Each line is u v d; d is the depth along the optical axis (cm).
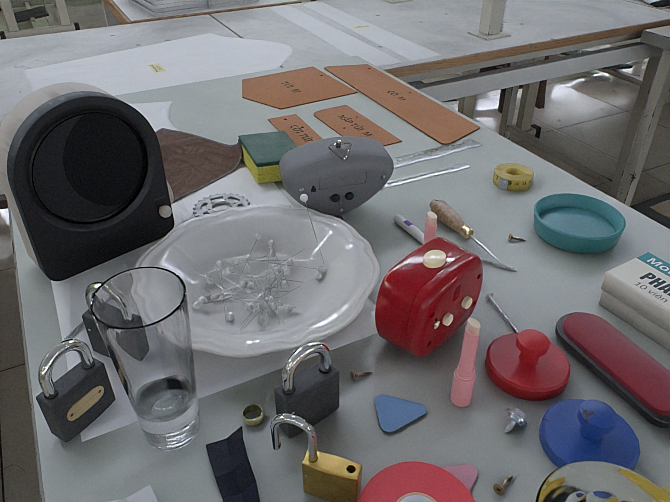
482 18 152.6
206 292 57.1
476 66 148.4
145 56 141.1
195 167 82.5
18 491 130.1
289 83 110.5
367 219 71.6
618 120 295.9
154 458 44.3
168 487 42.3
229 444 44.5
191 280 59.4
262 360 52.1
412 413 47.0
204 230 63.3
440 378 50.6
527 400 48.5
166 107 101.0
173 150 86.7
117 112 58.0
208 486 42.3
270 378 50.7
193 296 57.7
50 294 60.2
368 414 47.5
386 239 68.0
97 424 46.5
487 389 49.5
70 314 57.3
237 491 41.8
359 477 39.5
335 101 103.4
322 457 40.3
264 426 46.6
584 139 277.7
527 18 168.4
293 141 89.5
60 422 43.6
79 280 61.7
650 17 168.4
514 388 48.3
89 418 46.1
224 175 80.5
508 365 49.8
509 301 58.8
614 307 56.8
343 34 155.4
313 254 62.5
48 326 56.3
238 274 60.9
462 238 68.1
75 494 41.9
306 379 44.5
